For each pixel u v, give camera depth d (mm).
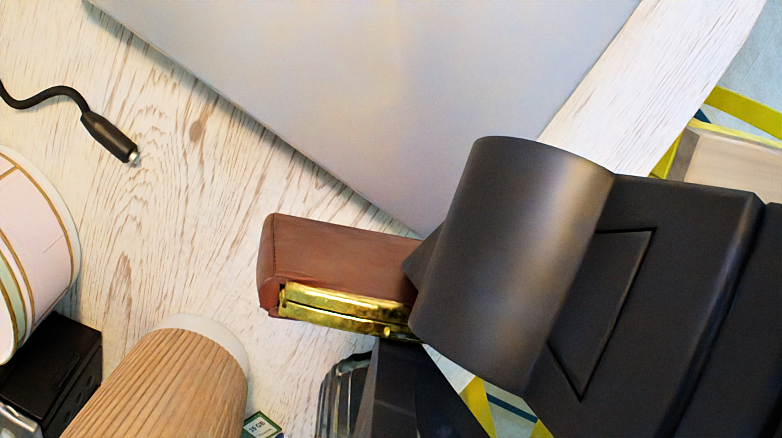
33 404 185
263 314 239
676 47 177
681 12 170
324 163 173
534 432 363
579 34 152
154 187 202
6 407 171
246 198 206
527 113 166
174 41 149
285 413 278
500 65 157
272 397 271
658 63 180
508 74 159
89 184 200
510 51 155
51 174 196
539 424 355
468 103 163
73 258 209
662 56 179
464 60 156
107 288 229
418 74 158
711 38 174
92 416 160
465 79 159
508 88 161
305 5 146
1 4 156
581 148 198
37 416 182
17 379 189
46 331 221
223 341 232
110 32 168
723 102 599
